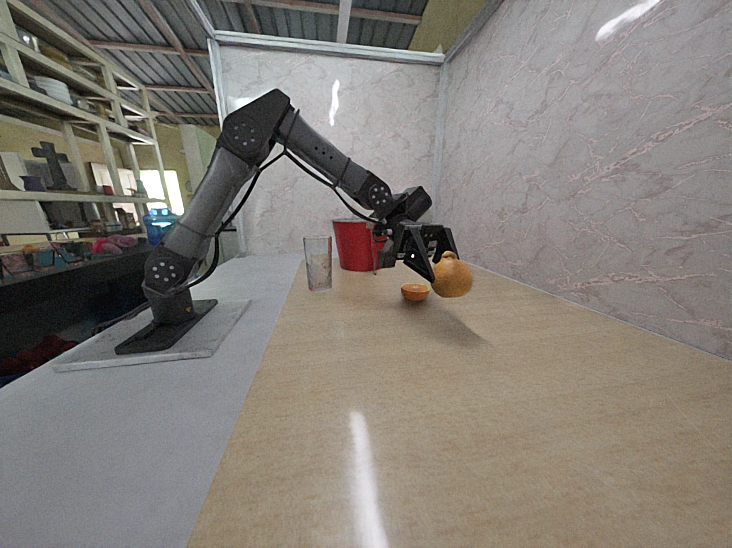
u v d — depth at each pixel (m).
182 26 3.065
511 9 0.682
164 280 0.376
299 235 1.132
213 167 0.364
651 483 0.188
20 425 0.243
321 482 0.190
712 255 0.350
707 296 0.356
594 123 0.491
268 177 1.040
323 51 0.927
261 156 0.395
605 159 0.475
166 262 0.369
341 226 0.764
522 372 0.315
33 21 1.508
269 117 0.355
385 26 3.150
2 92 1.407
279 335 0.410
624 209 0.449
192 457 0.211
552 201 0.589
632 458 0.207
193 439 0.227
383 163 1.104
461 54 0.925
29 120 5.051
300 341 0.392
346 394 0.280
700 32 0.351
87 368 0.327
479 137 0.845
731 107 0.327
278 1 2.740
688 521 0.165
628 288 0.449
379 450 0.215
